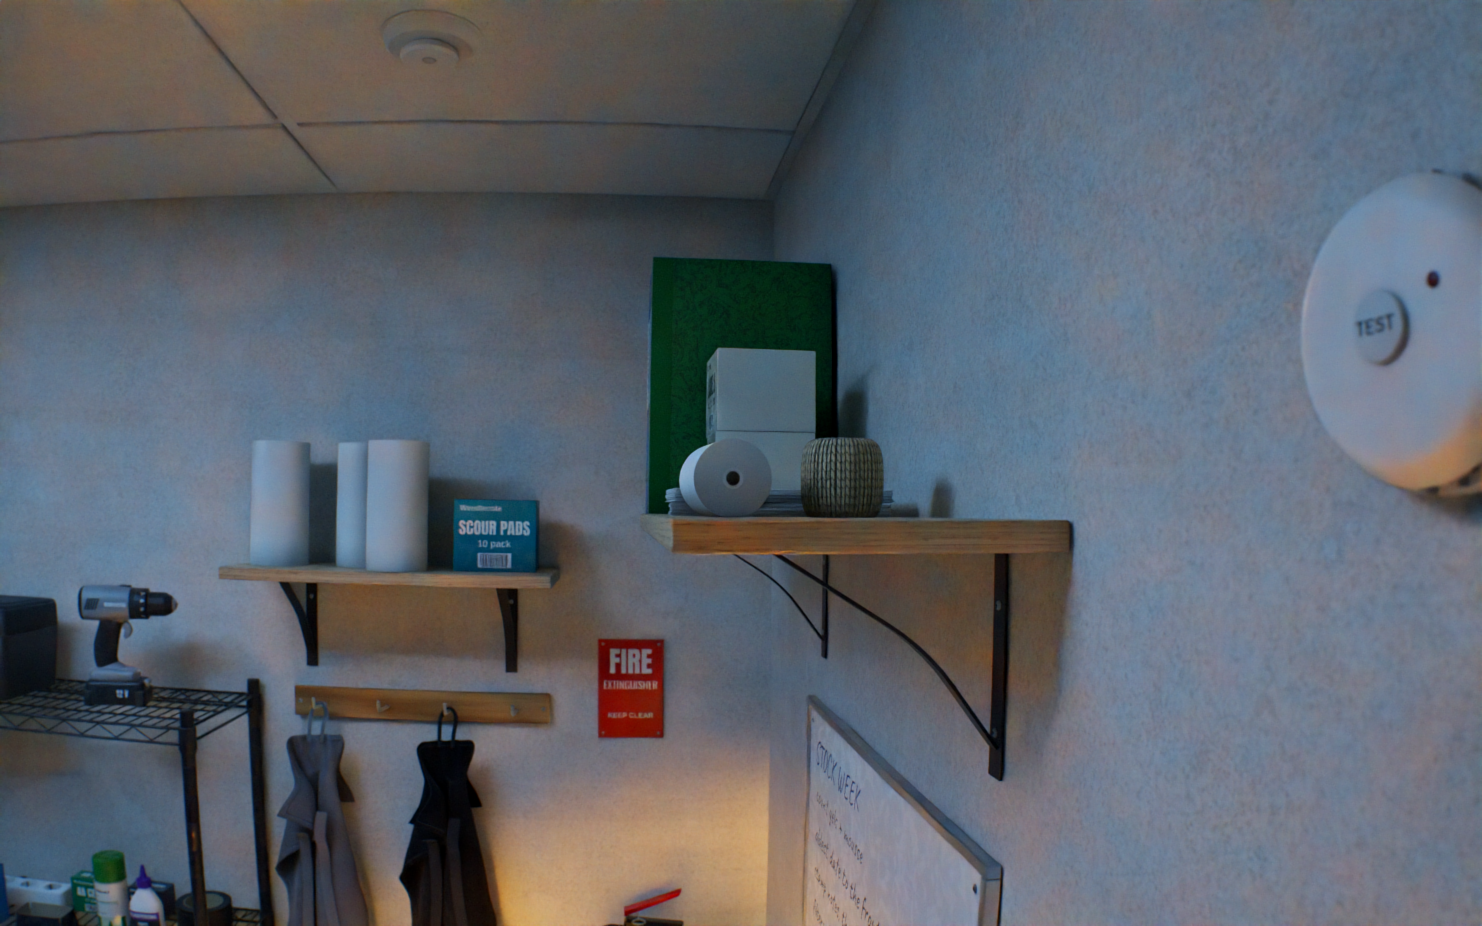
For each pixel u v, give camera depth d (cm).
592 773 183.2
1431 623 30.5
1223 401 45.0
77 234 177.1
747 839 185.7
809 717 142.4
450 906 168.8
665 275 132.0
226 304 180.3
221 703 175.7
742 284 133.0
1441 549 30.2
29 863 168.0
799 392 114.4
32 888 155.6
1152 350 52.1
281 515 162.7
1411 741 30.9
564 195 189.0
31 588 172.1
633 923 168.7
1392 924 30.4
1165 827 48.2
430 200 186.0
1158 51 49.7
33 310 175.2
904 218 102.0
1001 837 71.1
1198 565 47.0
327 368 182.0
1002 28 72.8
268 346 180.8
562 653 184.0
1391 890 30.8
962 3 81.8
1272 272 40.8
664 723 185.3
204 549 177.1
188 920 157.2
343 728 178.3
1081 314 61.1
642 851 183.3
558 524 185.3
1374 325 29.1
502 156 166.2
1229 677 43.6
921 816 86.6
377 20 114.0
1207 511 46.4
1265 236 41.2
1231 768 42.7
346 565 166.1
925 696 92.2
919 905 86.8
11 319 174.5
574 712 183.5
